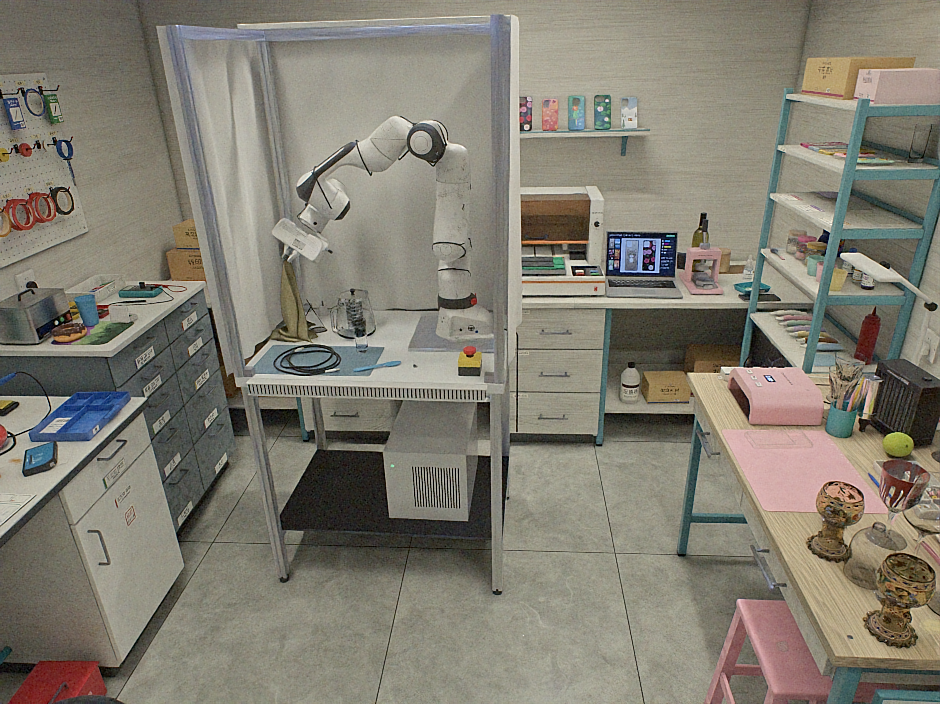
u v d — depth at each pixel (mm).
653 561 2472
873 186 2349
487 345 2198
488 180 2330
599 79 3047
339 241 2468
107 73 2825
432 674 2047
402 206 2397
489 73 2183
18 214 2306
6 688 2040
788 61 2963
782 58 2959
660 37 2957
